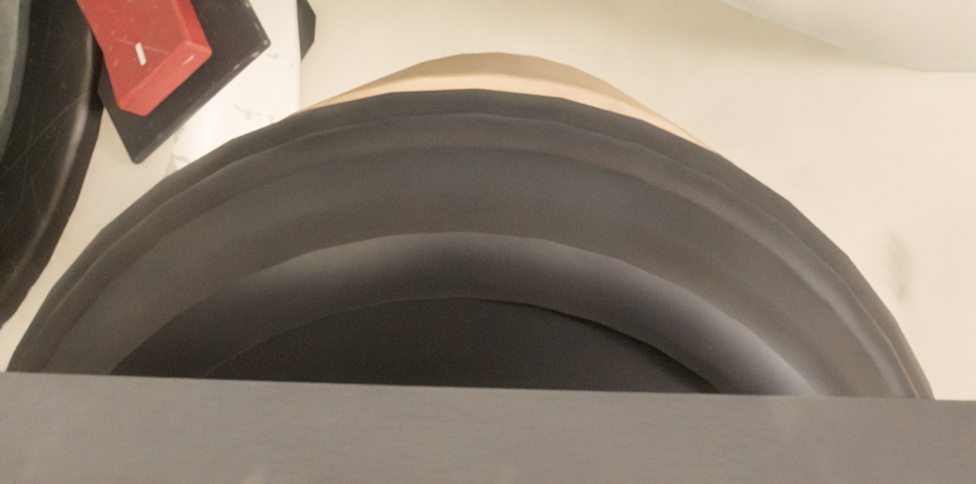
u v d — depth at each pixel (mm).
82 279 111
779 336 102
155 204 111
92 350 103
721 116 290
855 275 112
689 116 293
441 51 318
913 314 272
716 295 101
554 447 52
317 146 108
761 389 102
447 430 53
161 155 304
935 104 273
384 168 105
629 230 101
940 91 272
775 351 102
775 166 285
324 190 104
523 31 310
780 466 51
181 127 302
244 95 308
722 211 108
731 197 108
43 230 310
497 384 104
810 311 106
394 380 104
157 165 304
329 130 109
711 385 104
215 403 54
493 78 131
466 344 103
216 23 297
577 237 101
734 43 290
